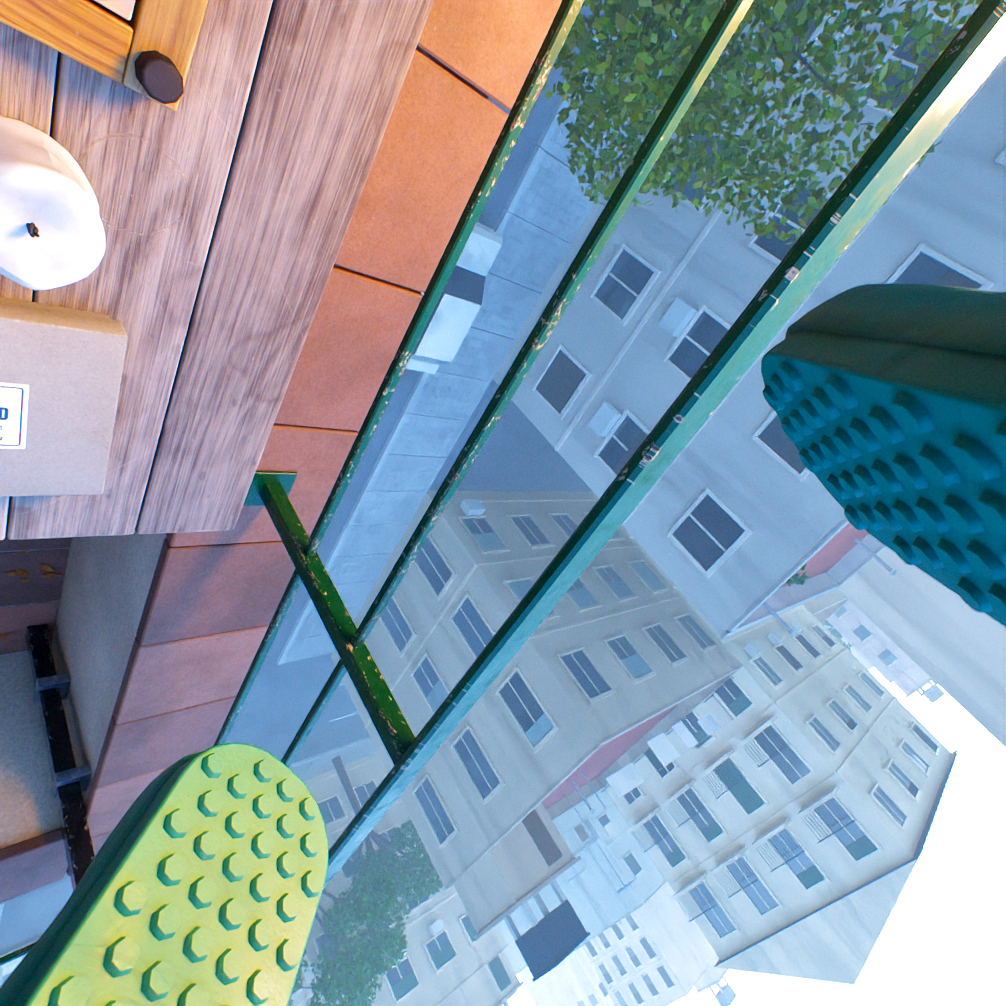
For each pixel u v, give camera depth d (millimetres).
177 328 497
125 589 1152
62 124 371
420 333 681
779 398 58
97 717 1327
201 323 506
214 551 973
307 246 510
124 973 53
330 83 435
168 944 57
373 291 797
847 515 62
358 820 754
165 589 971
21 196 330
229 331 525
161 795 66
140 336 485
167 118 397
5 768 1405
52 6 315
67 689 1511
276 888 70
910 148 356
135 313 471
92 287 442
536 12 662
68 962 50
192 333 508
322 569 851
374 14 420
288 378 594
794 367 51
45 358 423
